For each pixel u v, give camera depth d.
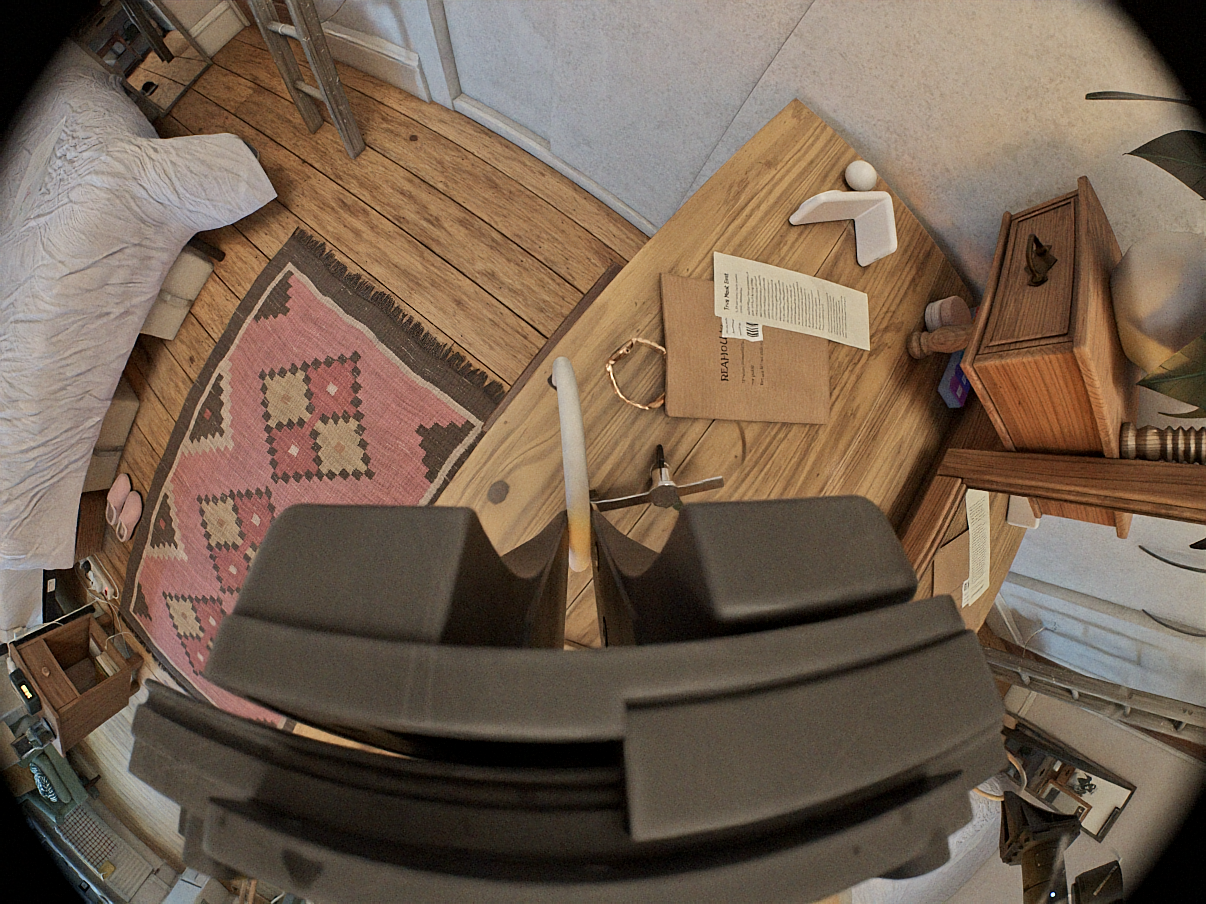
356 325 0.995
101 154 0.282
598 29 0.504
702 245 0.394
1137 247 0.121
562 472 0.386
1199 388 0.081
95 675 0.666
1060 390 0.203
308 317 0.968
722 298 0.395
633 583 0.057
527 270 1.067
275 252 0.936
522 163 1.041
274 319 0.949
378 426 1.023
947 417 0.461
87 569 0.771
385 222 0.992
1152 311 0.118
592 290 0.654
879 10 0.225
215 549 0.947
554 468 0.385
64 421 0.479
